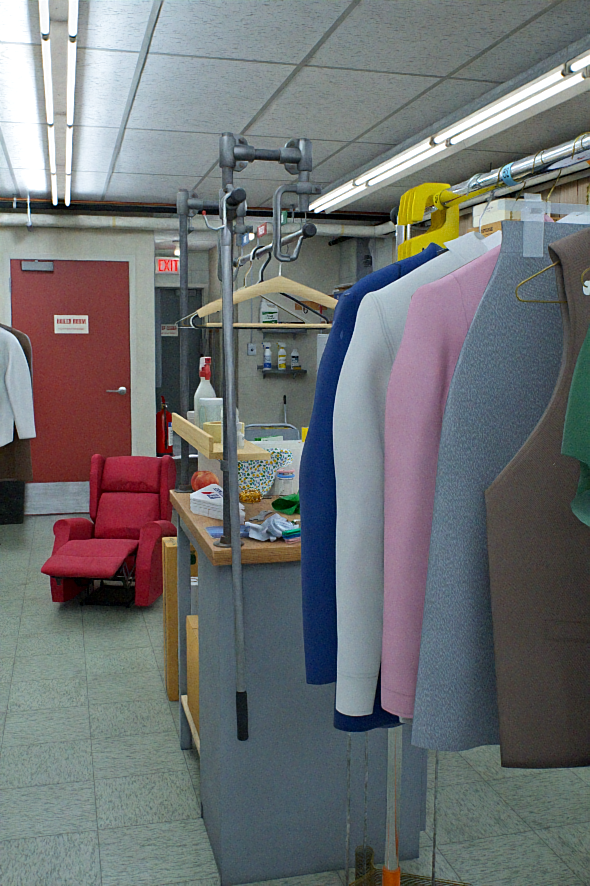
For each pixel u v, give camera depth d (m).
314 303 8.973
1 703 3.408
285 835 2.285
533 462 0.911
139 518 4.957
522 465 0.915
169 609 3.402
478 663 1.017
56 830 2.516
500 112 3.927
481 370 0.981
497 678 0.940
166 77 3.589
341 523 1.285
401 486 1.082
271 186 6.134
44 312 6.927
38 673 3.723
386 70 3.481
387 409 1.088
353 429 1.263
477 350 0.979
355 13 2.870
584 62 3.055
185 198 2.829
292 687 2.244
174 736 3.136
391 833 1.837
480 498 0.993
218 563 2.130
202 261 10.451
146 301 7.108
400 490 1.083
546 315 0.999
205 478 2.828
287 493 2.816
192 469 9.721
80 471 7.130
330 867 2.328
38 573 5.336
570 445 0.686
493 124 4.058
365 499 1.274
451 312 1.072
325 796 2.301
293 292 2.397
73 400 7.055
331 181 5.926
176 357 10.653
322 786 2.295
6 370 5.326
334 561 1.353
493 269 1.078
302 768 2.276
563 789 2.761
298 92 3.803
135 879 2.287
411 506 1.081
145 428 7.218
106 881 2.277
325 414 1.340
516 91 3.609
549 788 2.768
